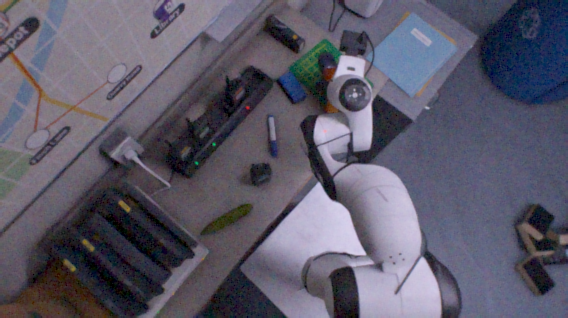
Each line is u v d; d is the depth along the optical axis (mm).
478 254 1979
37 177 825
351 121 818
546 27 1732
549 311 1911
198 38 1029
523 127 2165
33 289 1151
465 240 1997
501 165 2105
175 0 815
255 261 1270
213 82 1249
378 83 1257
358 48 946
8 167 732
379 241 581
